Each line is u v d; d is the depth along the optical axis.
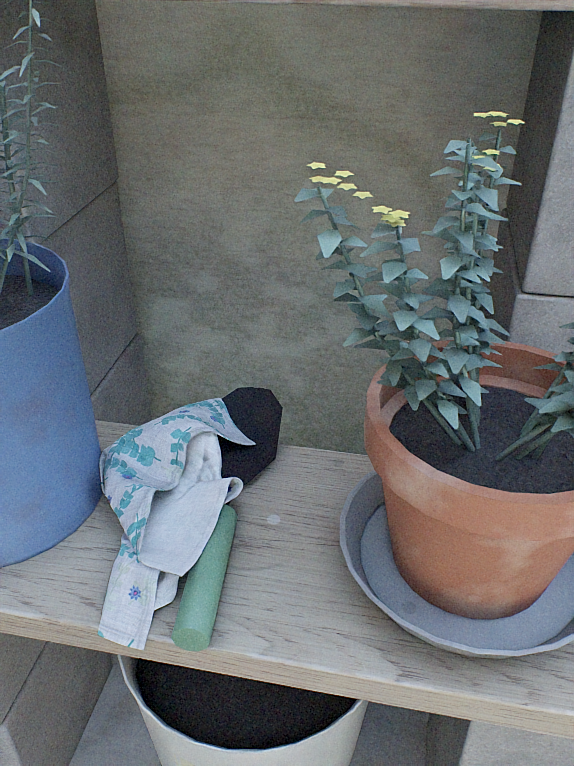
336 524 0.548
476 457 0.435
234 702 0.686
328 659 0.450
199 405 0.633
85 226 0.682
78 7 0.615
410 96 0.659
